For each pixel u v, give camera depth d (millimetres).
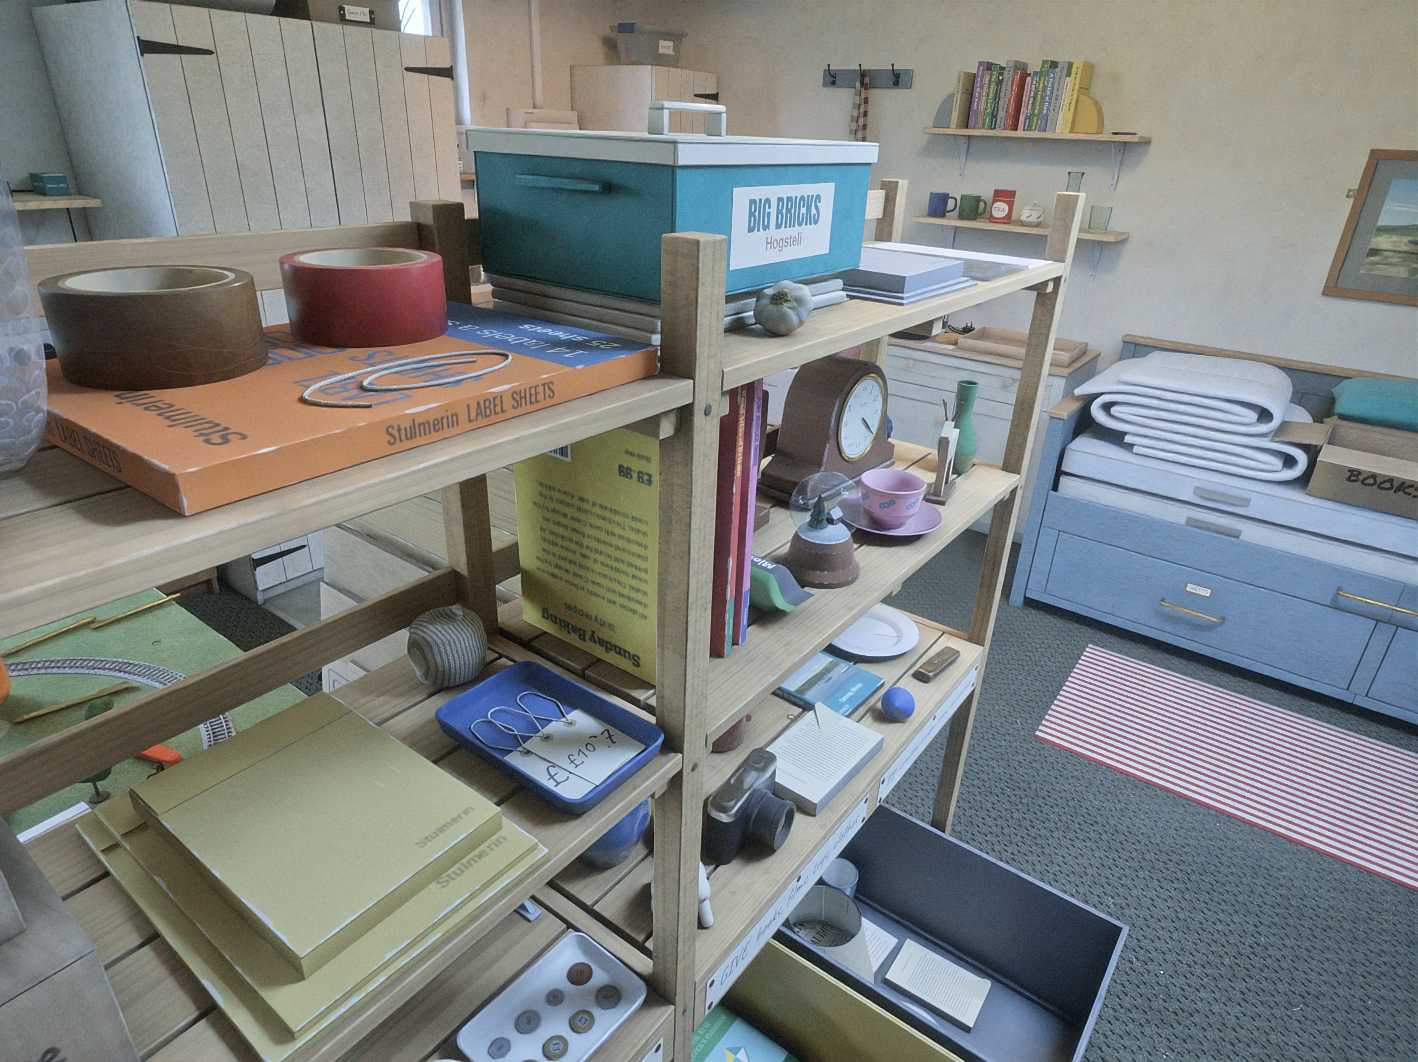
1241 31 2841
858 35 3593
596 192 617
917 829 1670
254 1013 485
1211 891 1895
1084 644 2805
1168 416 2625
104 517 349
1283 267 2981
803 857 1032
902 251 1234
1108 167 3201
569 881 984
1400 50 2629
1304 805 2150
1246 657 2599
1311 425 2579
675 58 4150
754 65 3917
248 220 2437
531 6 3677
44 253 503
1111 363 3418
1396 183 2725
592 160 622
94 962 421
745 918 948
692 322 559
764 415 1087
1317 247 2907
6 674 1199
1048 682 2600
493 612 863
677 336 570
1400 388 2631
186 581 2768
